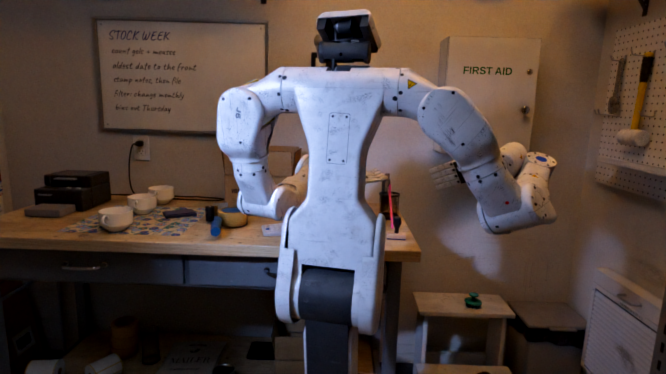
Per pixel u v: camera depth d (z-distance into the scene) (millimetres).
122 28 1796
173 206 1753
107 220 1353
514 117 1695
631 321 1464
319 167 896
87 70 1842
